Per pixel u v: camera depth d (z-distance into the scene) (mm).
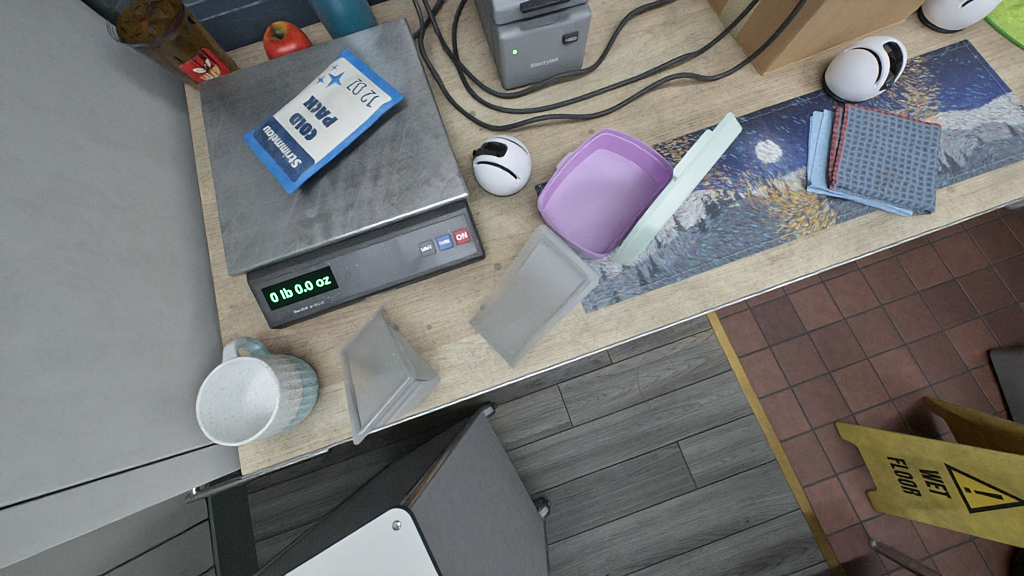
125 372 348
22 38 361
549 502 1153
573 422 1234
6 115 326
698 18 519
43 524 262
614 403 1242
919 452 986
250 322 445
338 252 406
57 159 355
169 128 511
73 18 424
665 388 1245
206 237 508
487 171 422
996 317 1246
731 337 1274
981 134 455
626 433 1218
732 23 471
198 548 1023
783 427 1198
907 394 1204
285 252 389
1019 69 475
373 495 706
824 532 1121
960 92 470
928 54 486
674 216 449
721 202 450
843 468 1161
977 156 449
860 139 446
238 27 524
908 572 1087
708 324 1288
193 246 481
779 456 1176
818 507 1139
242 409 398
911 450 1003
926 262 1302
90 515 288
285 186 386
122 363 348
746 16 476
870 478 1150
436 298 441
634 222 407
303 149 390
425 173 404
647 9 527
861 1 412
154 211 441
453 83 513
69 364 308
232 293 455
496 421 1247
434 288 444
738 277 429
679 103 488
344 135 393
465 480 681
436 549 455
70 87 392
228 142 426
